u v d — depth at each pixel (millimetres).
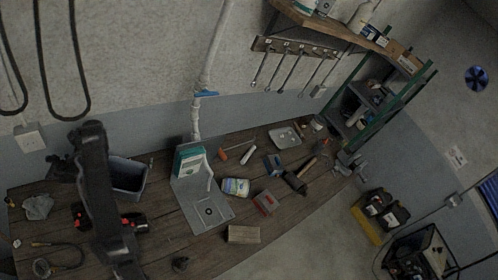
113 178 778
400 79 2007
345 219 2287
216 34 531
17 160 493
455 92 1549
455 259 1540
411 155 2074
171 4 471
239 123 1187
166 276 637
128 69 554
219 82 828
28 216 509
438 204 1855
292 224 974
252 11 623
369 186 2585
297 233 1951
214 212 866
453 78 1533
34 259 450
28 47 316
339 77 1418
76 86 485
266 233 896
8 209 486
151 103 714
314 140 1473
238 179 936
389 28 1145
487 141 1338
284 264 1696
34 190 589
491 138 1297
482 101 1326
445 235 1781
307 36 870
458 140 1607
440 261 1505
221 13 489
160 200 812
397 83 2047
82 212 597
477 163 1452
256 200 950
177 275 654
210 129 1073
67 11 327
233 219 884
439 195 1841
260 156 1180
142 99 676
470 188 1518
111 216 329
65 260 512
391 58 1251
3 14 218
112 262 356
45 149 555
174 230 758
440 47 1558
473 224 1491
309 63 1063
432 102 1775
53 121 509
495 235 1239
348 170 1347
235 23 632
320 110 1757
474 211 1488
